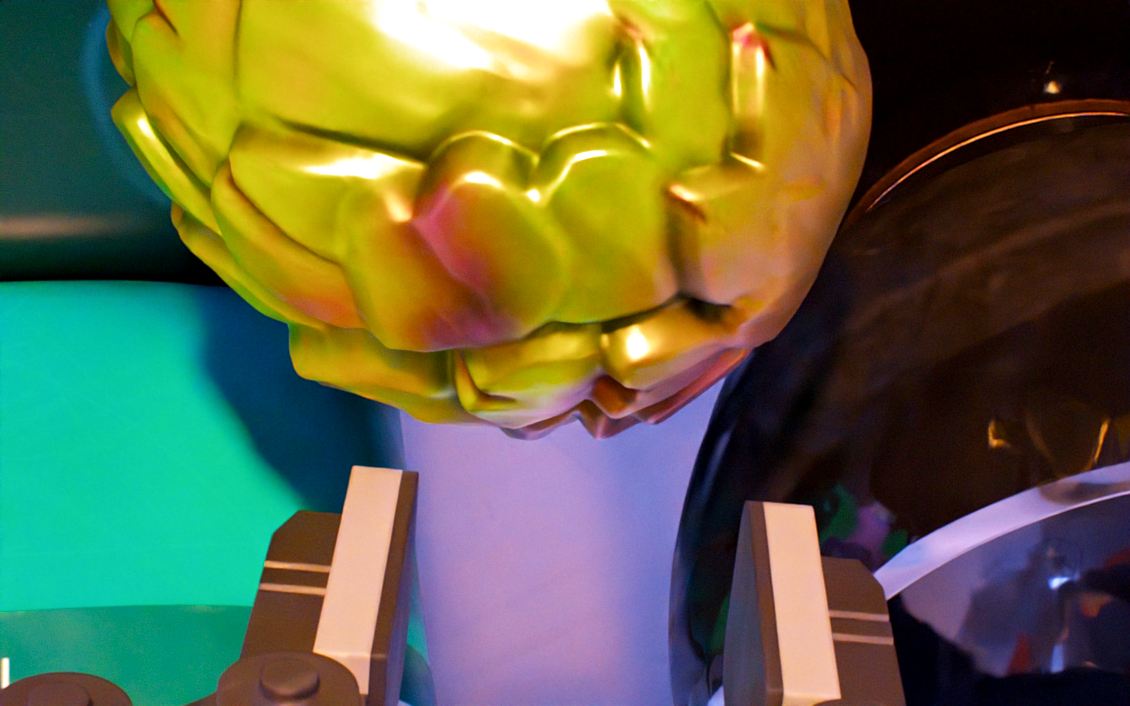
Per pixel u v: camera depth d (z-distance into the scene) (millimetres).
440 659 414
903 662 352
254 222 229
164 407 303
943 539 256
